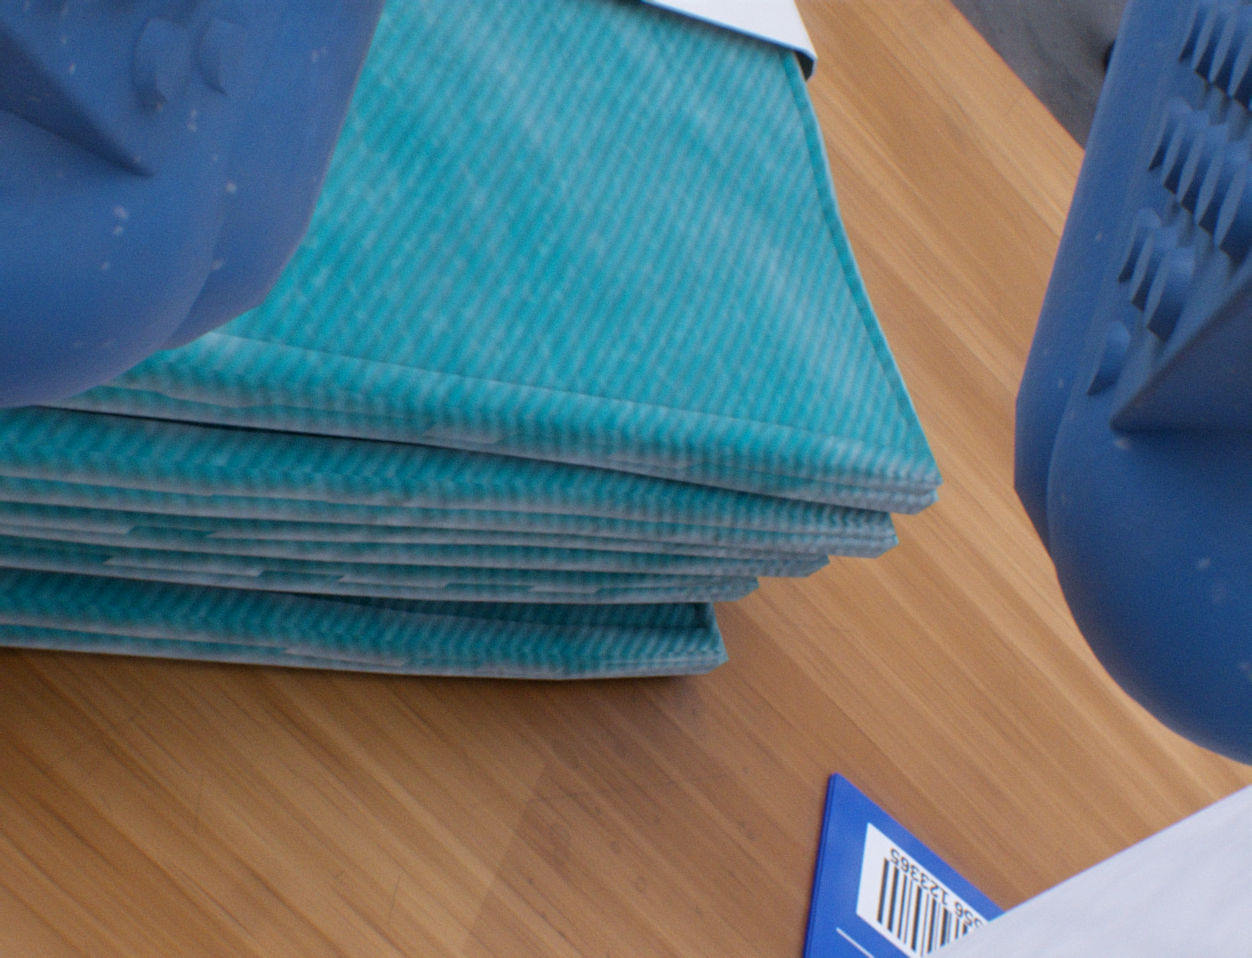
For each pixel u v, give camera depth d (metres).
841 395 0.390
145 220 0.101
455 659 0.388
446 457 0.338
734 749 0.437
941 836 0.466
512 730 0.402
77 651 0.350
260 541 0.337
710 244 0.384
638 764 0.419
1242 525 0.091
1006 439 0.553
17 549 0.325
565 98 0.373
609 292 0.360
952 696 0.491
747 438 0.368
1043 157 0.632
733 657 0.450
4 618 0.331
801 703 0.457
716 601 0.426
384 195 0.334
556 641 0.402
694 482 0.370
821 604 0.476
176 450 0.305
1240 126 0.087
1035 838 0.487
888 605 0.491
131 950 0.333
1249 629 0.092
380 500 0.333
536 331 0.346
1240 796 0.197
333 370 0.314
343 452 0.325
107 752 0.345
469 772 0.391
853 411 0.390
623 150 0.378
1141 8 0.104
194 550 0.333
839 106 0.573
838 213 0.417
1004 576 0.525
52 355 0.102
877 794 0.459
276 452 0.317
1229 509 0.091
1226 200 0.082
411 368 0.325
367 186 0.332
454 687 0.398
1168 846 0.195
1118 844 0.505
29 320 0.100
